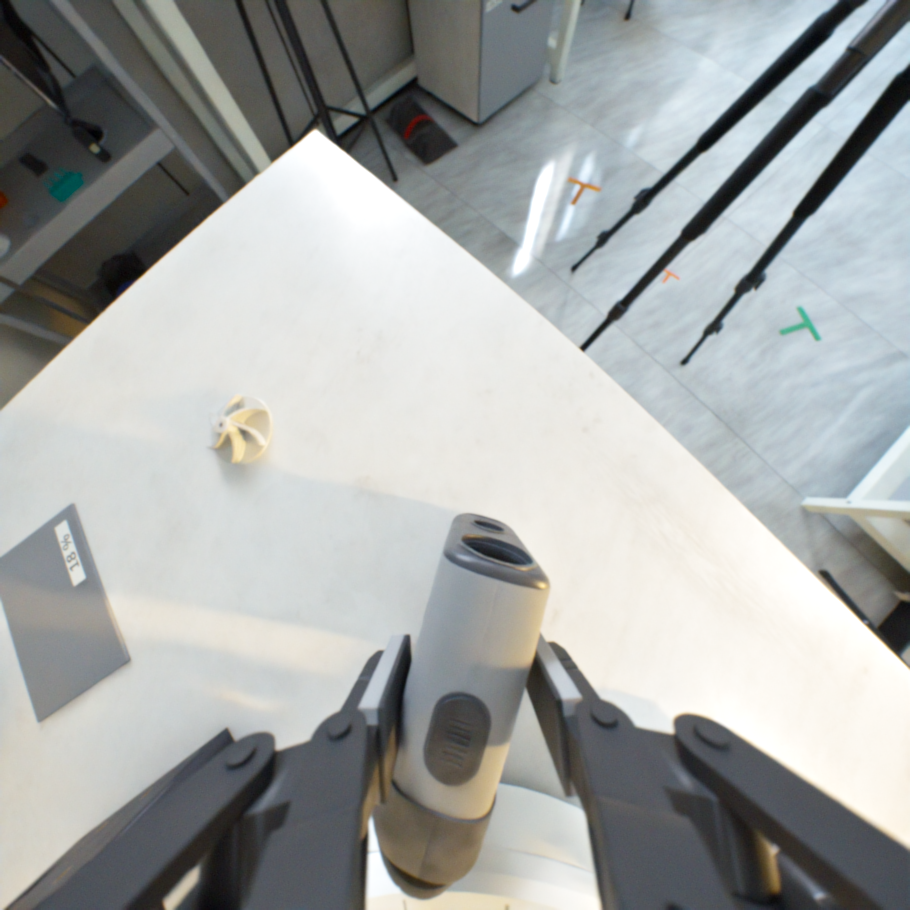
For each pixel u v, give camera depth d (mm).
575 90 1084
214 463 163
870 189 904
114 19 629
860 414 802
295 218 185
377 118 1158
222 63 795
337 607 144
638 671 127
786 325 864
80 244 873
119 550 161
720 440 833
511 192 1034
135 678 149
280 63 875
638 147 1015
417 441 153
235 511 158
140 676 149
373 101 1091
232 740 136
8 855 140
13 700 154
